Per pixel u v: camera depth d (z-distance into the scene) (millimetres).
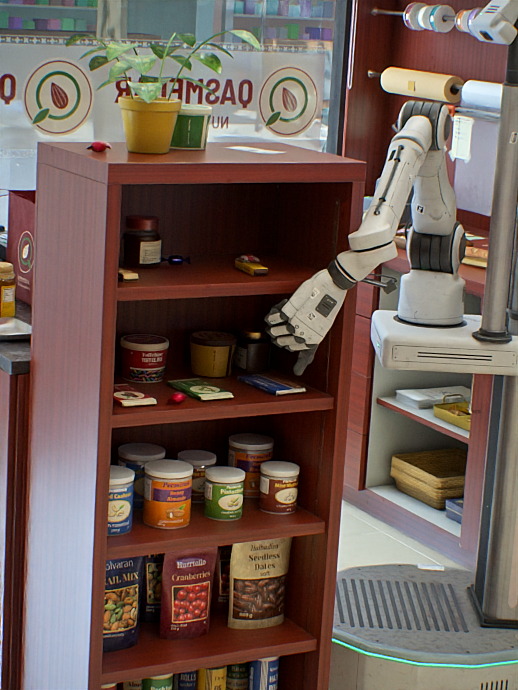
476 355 3772
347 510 5645
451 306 3873
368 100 6426
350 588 4181
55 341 3434
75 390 3359
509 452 3902
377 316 3975
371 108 6441
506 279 3748
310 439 3638
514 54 3643
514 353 3772
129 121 3341
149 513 3495
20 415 3597
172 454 3762
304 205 3606
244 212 3718
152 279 3355
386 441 5575
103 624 3376
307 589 3684
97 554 3334
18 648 3716
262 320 3791
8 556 3669
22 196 4230
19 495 3637
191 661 3512
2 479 3649
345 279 3365
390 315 3977
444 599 4141
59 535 3473
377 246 3330
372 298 5438
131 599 3530
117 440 3687
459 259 3870
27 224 4116
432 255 3854
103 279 3213
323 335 3408
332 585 3632
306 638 3658
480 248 5232
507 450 3904
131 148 3362
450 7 5977
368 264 3336
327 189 3522
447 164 6165
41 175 3450
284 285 3424
